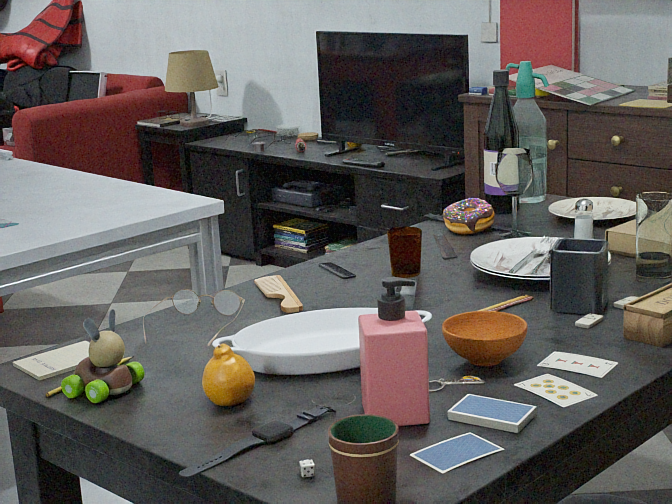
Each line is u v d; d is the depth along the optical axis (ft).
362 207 13.970
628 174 11.301
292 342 5.560
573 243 5.964
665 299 5.495
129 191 7.948
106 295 14.755
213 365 4.828
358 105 14.332
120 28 18.736
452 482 4.118
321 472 4.245
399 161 14.034
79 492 5.615
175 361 5.445
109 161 16.913
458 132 13.325
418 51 13.455
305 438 4.538
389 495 3.876
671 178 10.988
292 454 4.405
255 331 5.503
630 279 6.324
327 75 14.585
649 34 12.242
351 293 6.332
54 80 18.495
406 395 4.558
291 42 16.046
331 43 14.404
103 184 8.225
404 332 4.486
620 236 6.742
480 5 13.667
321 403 4.868
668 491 8.994
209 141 16.119
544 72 12.217
